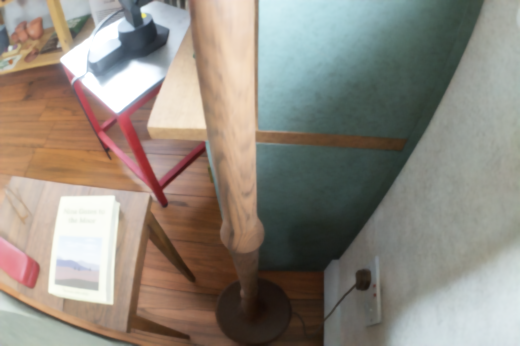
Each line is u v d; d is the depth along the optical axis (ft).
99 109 4.891
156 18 3.344
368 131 1.448
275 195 1.976
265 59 1.145
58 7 3.725
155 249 3.530
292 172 1.757
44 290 1.374
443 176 1.215
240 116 0.599
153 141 4.496
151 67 2.757
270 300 3.112
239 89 0.544
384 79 1.184
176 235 3.658
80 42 4.897
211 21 0.422
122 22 2.833
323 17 0.981
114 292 1.449
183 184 4.086
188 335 2.865
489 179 0.868
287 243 2.673
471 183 0.986
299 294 3.282
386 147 1.539
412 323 1.272
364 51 1.083
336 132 1.467
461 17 0.885
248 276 1.531
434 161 1.309
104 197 1.695
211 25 0.428
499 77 0.794
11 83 5.529
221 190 0.839
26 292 1.333
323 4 0.939
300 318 3.087
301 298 3.253
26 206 1.701
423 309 1.200
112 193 1.820
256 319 2.918
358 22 0.983
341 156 1.618
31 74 5.661
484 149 0.909
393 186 1.816
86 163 4.222
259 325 2.933
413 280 1.376
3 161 4.156
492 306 0.706
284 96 1.298
